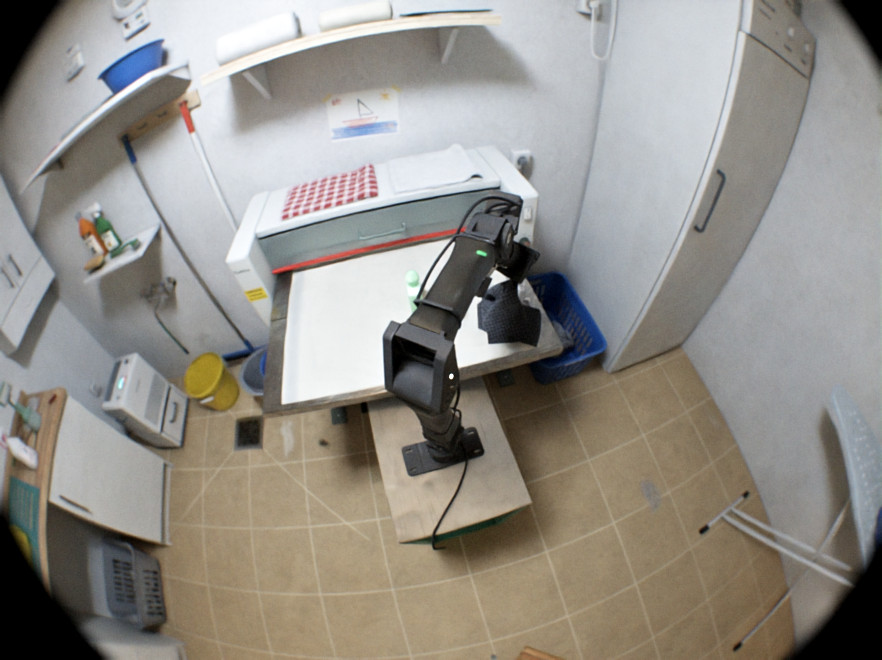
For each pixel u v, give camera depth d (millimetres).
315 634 826
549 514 1197
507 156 1262
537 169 1337
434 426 533
